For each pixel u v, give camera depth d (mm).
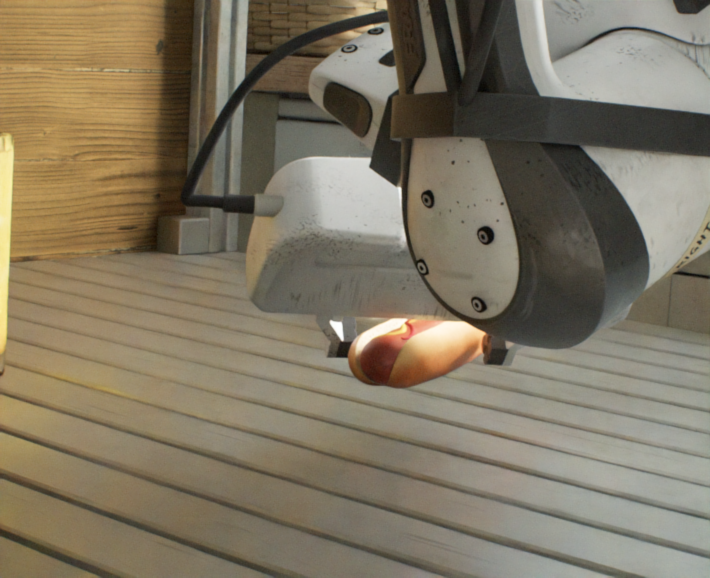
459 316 595
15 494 727
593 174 555
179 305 1281
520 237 553
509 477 806
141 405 921
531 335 584
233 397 966
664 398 1019
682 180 579
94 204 1538
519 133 545
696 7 593
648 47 604
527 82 551
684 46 604
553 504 760
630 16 616
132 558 646
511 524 723
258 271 774
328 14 1796
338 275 783
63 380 989
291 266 771
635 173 566
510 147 550
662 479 816
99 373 1003
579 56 605
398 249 756
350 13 1796
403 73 581
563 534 712
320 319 820
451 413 945
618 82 584
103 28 1514
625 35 617
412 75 577
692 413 978
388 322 856
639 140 565
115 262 1510
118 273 1445
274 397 962
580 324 575
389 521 718
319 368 1065
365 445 856
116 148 1549
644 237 572
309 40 769
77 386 962
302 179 767
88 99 1513
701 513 758
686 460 859
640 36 613
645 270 579
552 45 641
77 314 1214
